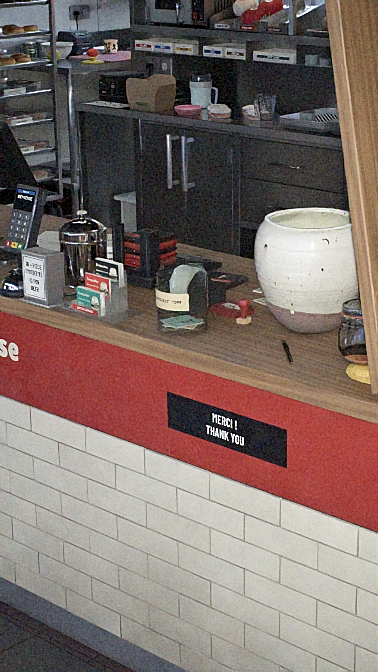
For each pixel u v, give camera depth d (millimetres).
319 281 2837
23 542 3480
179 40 6535
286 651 2890
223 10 6230
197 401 2892
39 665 3386
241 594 2952
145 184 6146
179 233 6070
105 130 6488
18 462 3410
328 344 2887
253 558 2893
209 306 3137
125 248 3347
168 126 5965
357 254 2417
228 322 3047
